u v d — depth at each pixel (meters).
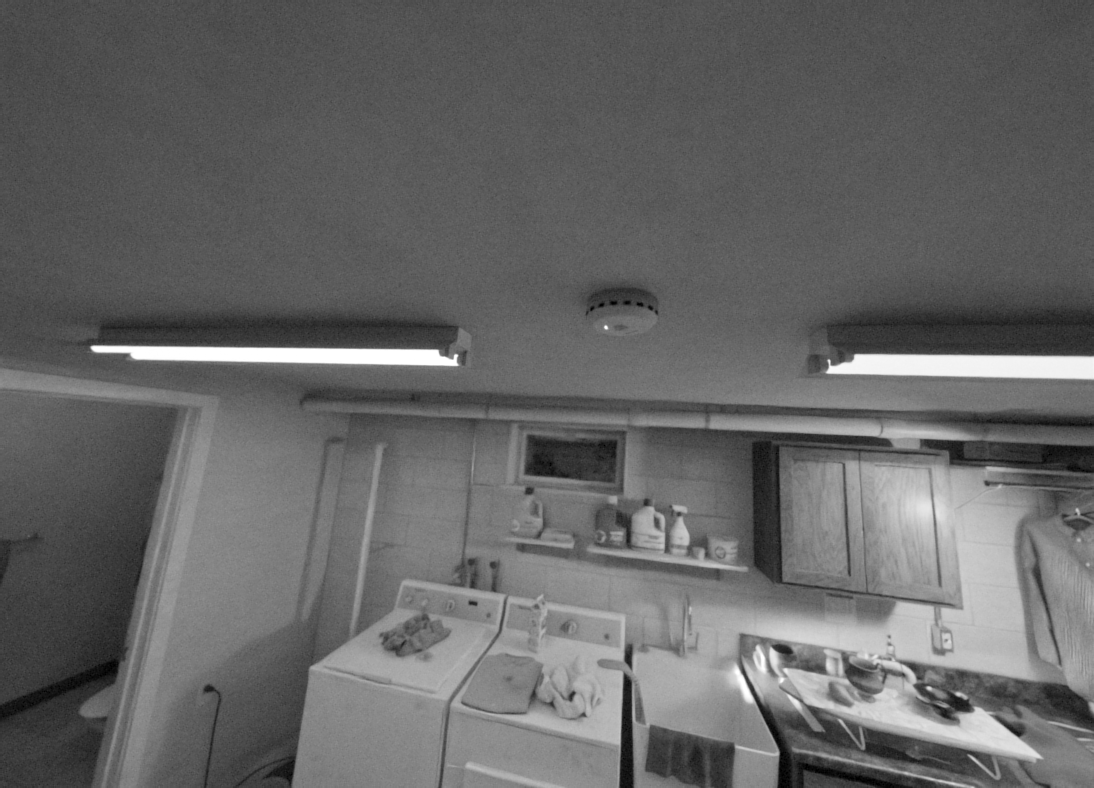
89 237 0.523
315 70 0.257
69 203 0.441
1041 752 1.285
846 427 1.611
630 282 0.551
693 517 2.059
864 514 1.623
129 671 1.538
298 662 2.282
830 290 0.534
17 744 2.056
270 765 2.031
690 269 0.500
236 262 0.572
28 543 2.287
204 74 0.266
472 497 2.341
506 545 2.246
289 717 2.234
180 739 1.686
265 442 2.027
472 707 1.386
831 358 0.656
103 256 0.583
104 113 0.306
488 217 0.414
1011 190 0.324
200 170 0.368
